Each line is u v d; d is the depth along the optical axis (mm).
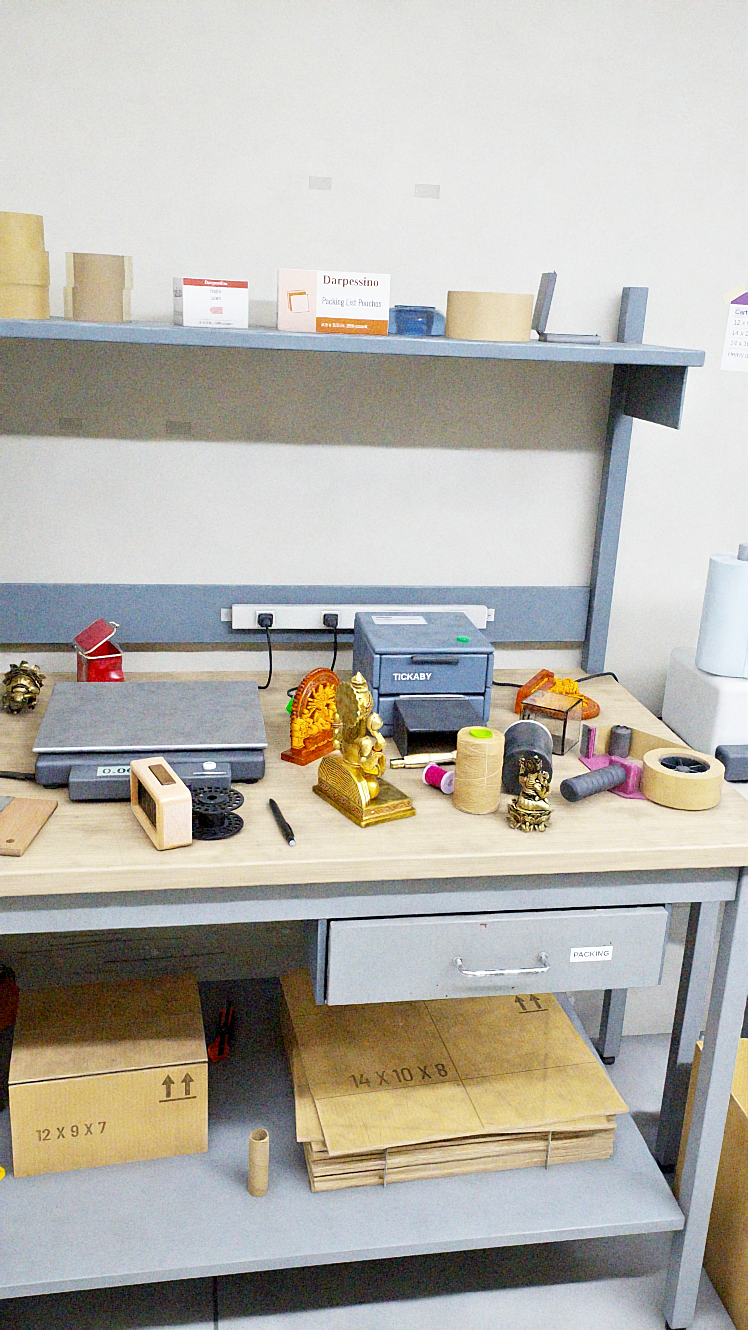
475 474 2080
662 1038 2554
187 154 1830
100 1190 1737
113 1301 1830
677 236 2003
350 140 1864
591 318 2024
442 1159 1776
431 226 1928
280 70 1814
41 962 2253
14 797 1513
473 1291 1880
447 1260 1937
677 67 1913
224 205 1864
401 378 2001
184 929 2283
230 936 2306
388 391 2005
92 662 1909
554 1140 1813
